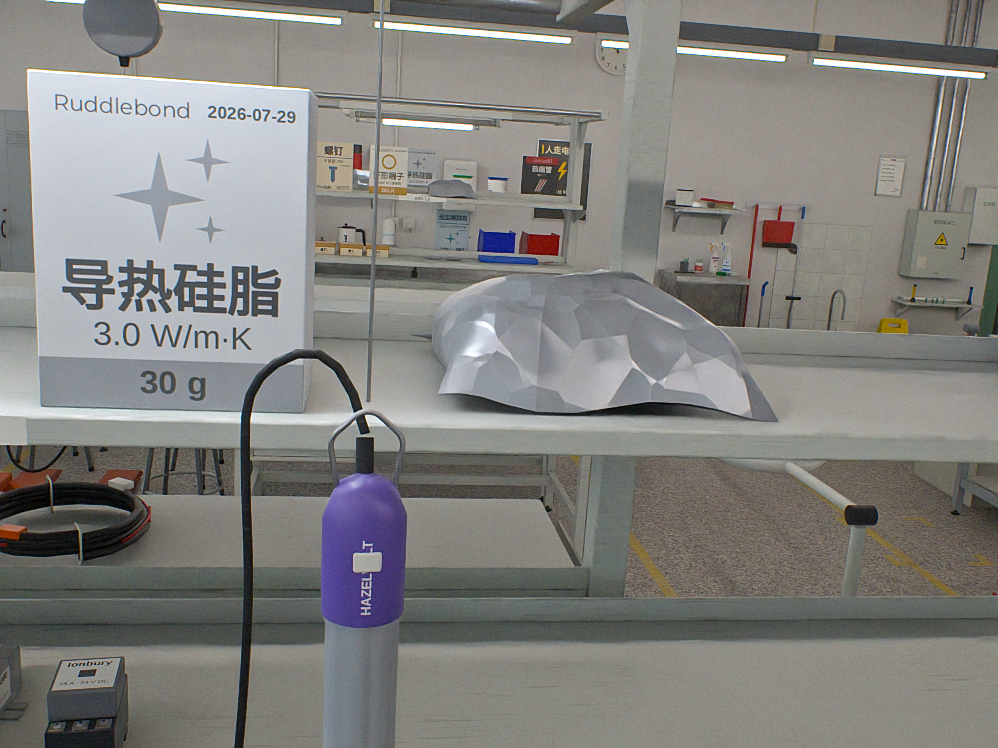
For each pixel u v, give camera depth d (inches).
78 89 21.70
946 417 28.07
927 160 310.66
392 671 16.89
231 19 272.95
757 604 38.71
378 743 16.85
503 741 29.64
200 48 273.53
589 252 302.17
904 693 33.95
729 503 196.63
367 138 285.31
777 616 38.96
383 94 283.15
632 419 25.57
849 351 36.79
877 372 34.18
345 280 170.78
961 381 33.53
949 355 37.41
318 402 25.25
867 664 35.84
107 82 21.75
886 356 37.05
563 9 50.68
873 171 308.99
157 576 38.04
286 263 23.15
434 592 39.82
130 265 22.70
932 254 311.23
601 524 39.95
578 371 25.71
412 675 33.08
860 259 314.83
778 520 188.63
